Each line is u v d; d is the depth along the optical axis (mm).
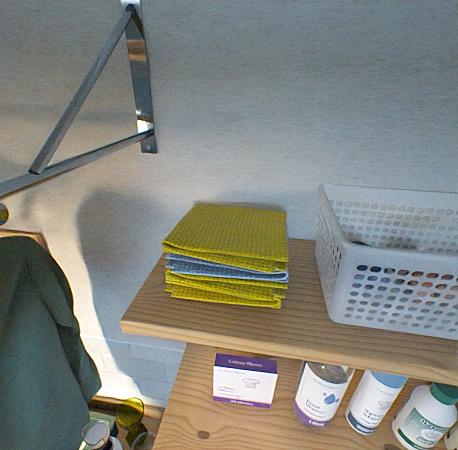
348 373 647
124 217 543
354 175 430
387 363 285
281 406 576
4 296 441
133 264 605
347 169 427
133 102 427
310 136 411
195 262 340
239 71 383
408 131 388
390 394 459
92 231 575
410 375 289
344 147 412
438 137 386
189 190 490
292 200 469
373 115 384
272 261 314
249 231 370
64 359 597
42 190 541
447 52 340
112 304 688
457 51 338
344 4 331
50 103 449
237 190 475
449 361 286
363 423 519
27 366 514
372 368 293
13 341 493
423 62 347
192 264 338
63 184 526
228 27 359
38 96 447
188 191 491
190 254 322
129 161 480
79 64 412
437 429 465
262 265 307
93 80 293
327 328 319
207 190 485
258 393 546
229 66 381
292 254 455
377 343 302
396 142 397
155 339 734
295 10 340
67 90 434
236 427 539
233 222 392
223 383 543
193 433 528
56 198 546
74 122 459
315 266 427
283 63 370
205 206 436
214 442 516
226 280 340
